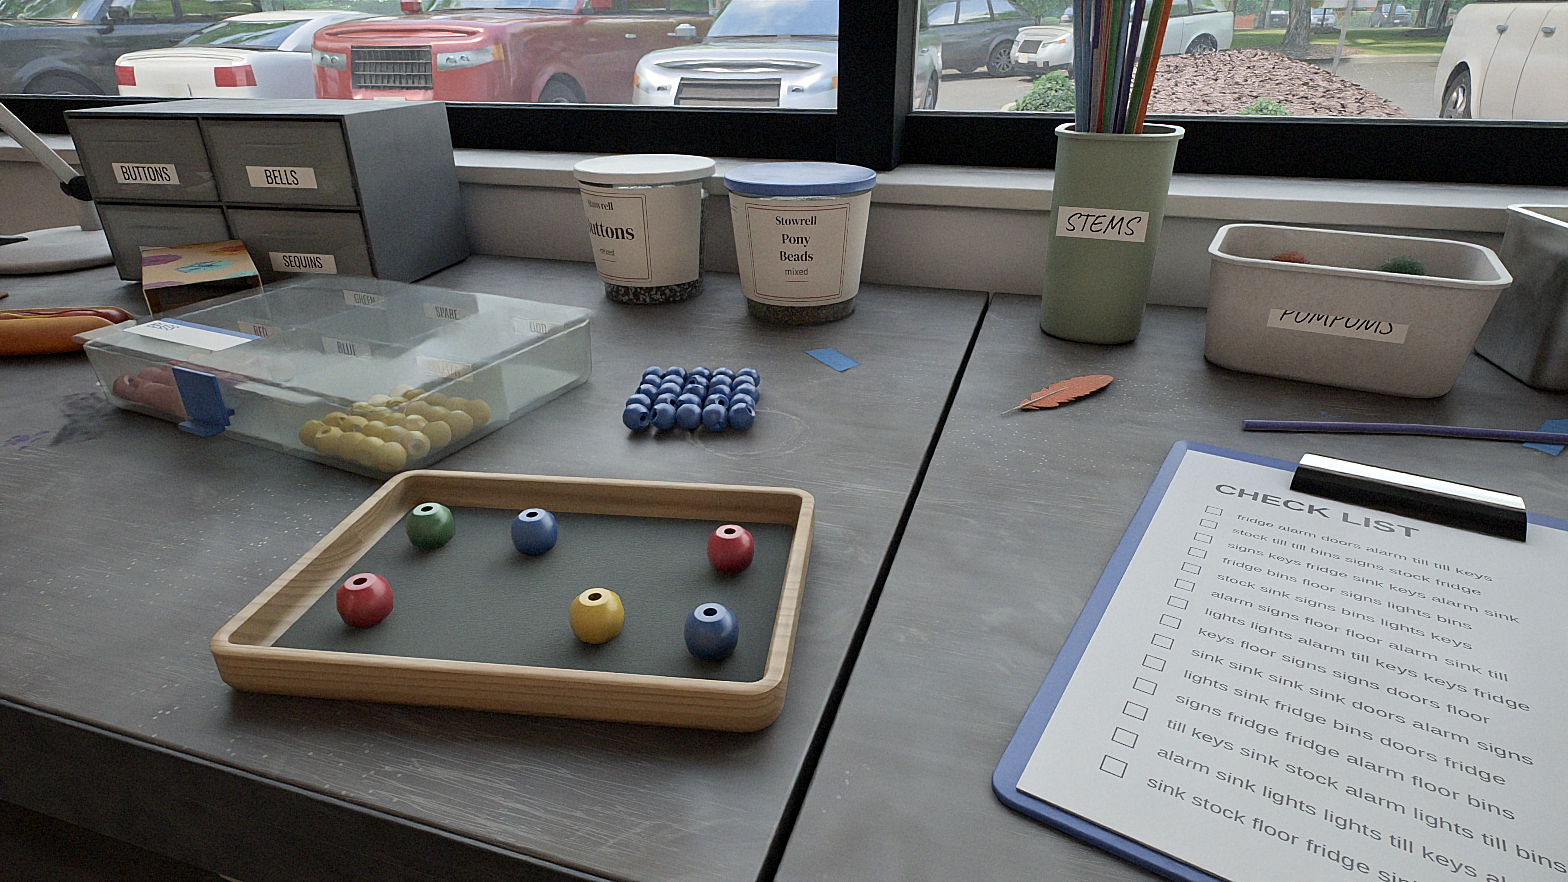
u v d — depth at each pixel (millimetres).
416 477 451
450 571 396
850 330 728
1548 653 341
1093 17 630
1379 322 569
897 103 886
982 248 849
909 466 501
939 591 389
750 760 300
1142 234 638
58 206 1215
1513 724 306
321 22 8544
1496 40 7471
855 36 856
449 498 453
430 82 6932
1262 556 405
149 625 371
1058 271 680
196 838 344
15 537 438
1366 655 341
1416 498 438
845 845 268
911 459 509
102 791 352
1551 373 586
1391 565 397
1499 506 424
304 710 324
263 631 350
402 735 312
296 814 295
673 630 356
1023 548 421
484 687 313
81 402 599
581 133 1057
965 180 845
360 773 296
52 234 967
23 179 1214
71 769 353
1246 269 594
